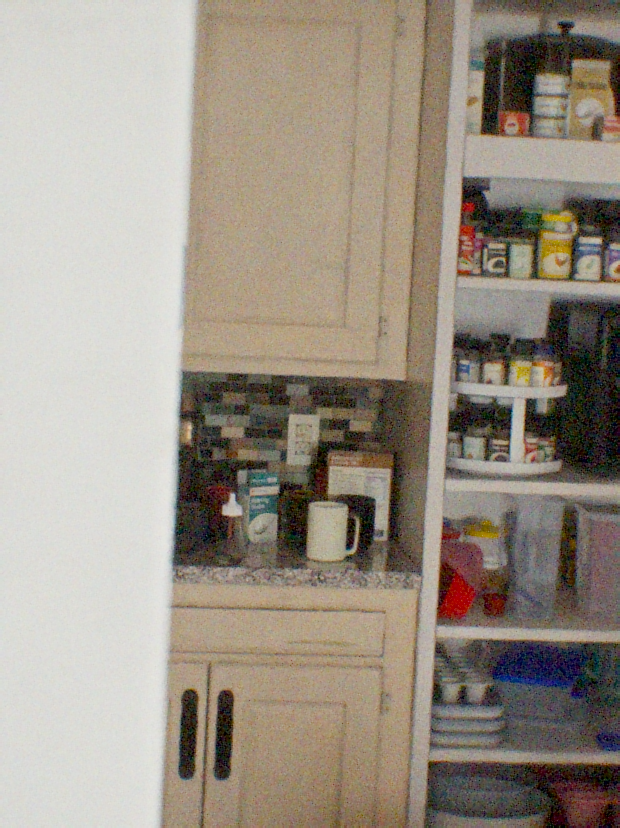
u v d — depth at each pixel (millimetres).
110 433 678
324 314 4466
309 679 4245
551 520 4459
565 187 4815
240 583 4201
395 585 4238
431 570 4248
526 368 4253
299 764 4264
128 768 691
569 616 4431
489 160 4164
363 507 4439
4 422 668
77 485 678
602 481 4315
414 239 4491
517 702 4473
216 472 4812
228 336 4447
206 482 4812
